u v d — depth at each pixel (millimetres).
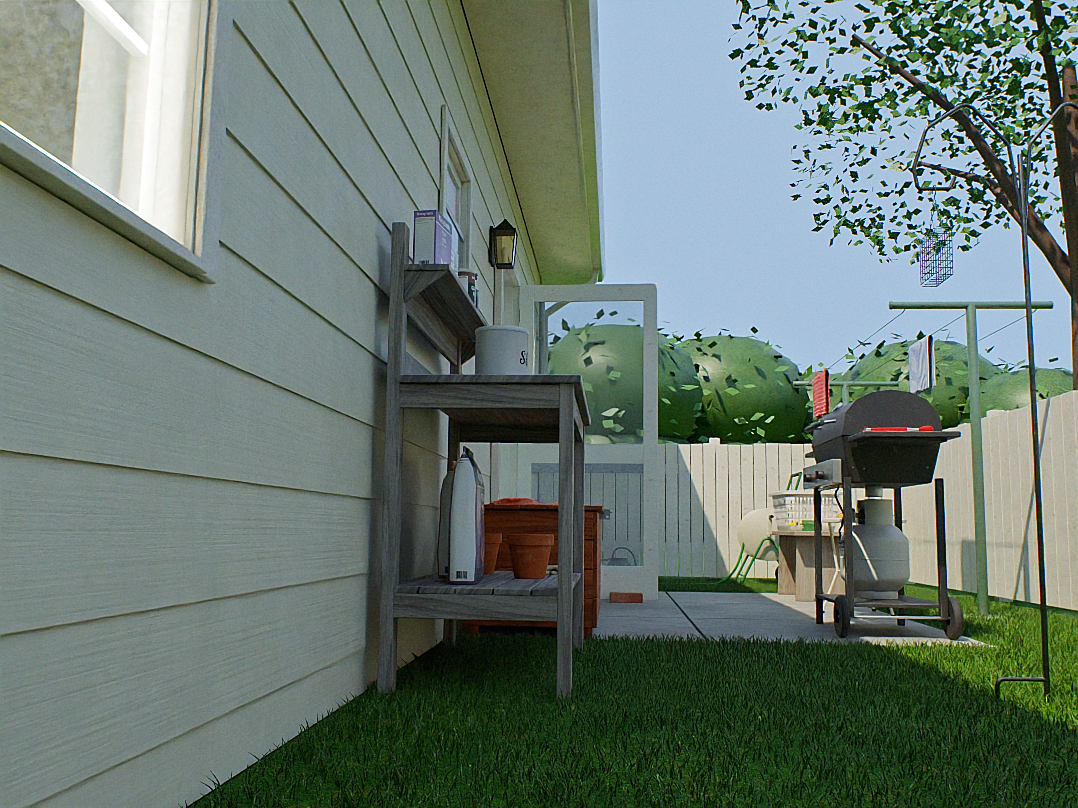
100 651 1257
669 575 8551
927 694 2482
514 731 2028
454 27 4028
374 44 2676
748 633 4220
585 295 6278
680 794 1612
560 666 2539
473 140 4597
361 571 2557
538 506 3949
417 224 2820
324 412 2246
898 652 3463
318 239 2192
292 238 2009
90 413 1227
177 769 1480
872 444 4067
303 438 2086
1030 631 4125
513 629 4264
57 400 1154
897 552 4364
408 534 3160
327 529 2264
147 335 1388
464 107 4325
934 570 7466
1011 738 1979
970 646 3810
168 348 1454
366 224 2613
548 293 6309
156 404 1410
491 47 4598
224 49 1597
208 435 1590
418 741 1953
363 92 2564
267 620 1872
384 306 2828
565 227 7346
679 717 2125
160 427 1420
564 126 5497
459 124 4156
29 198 1096
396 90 2950
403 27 3049
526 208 6922
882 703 2336
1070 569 5221
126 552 1321
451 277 2788
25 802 1083
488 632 3886
